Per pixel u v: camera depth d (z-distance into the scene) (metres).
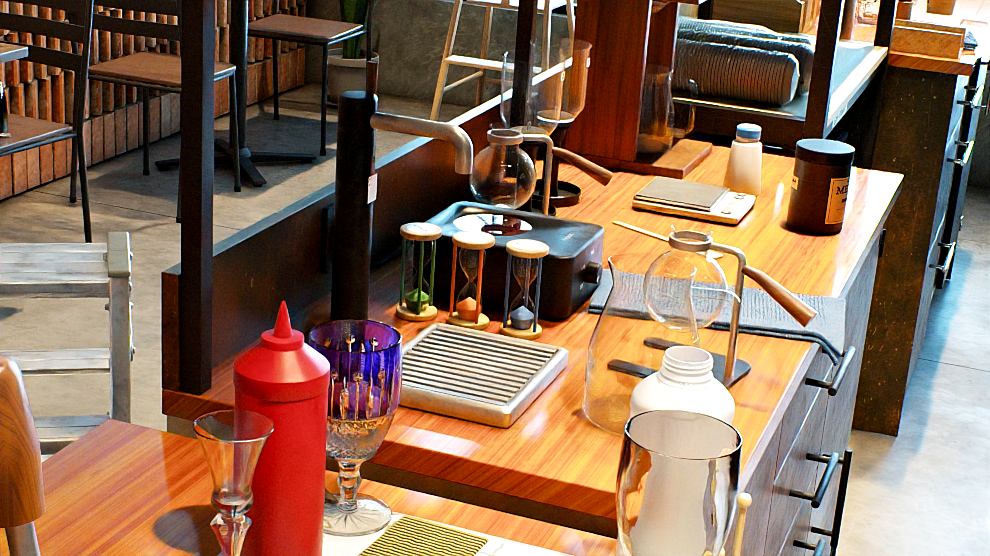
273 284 1.823
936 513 3.555
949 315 4.824
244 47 5.695
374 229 2.073
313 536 1.353
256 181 5.592
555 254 1.905
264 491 1.319
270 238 1.795
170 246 4.936
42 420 2.468
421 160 2.185
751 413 1.707
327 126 6.504
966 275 5.209
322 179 5.761
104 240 4.948
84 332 4.222
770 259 2.222
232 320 1.744
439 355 1.753
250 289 1.771
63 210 5.207
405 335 1.854
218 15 6.382
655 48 2.739
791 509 2.203
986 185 6.314
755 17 3.752
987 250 5.491
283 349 1.299
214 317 1.704
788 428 2.009
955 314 4.836
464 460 1.557
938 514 3.551
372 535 1.435
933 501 3.611
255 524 1.332
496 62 6.307
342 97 1.672
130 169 5.714
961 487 3.691
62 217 5.136
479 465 1.552
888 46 3.546
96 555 1.370
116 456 1.551
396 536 1.429
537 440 1.605
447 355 1.750
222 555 1.383
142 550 1.383
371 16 6.253
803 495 2.137
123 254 2.500
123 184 5.531
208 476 1.525
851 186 2.625
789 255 2.246
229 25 6.489
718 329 1.941
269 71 6.839
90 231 4.623
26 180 5.342
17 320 4.270
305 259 1.892
